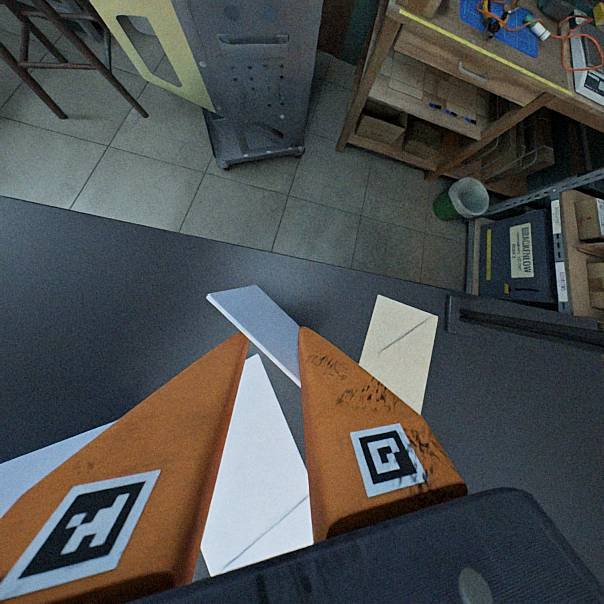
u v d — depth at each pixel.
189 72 0.642
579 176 0.992
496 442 0.379
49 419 0.254
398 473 0.068
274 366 0.323
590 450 0.421
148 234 0.322
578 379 0.453
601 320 0.855
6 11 1.102
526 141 1.440
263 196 1.209
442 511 0.055
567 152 1.428
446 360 0.391
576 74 0.795
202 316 0.315
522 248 1.102
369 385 0.104
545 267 0.985
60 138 1.032
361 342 0.362
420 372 0.372
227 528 0.269
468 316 0.391
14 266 0.277
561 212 0.957
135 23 1.206
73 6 1.031
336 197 1.318
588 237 0.901
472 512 0.055
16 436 0.245
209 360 0.115
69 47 1.137
